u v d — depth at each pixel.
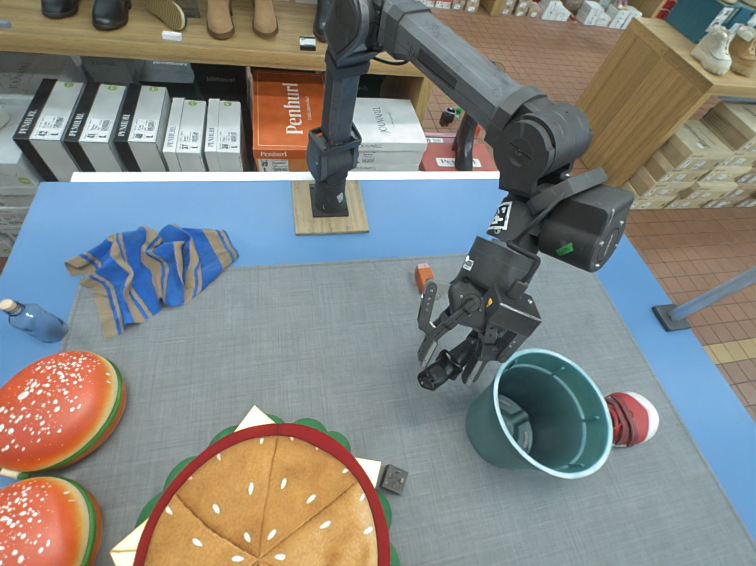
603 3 4.490
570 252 0.327
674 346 0.742
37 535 0.372
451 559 0.486
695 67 1.918
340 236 0.758
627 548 0.527
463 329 0.682
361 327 0.651
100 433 0.462
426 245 0.783
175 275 0.640
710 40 1.908
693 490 0.587
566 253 0.331
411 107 1.640
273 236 0.731
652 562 0.522
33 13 1.219
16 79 1.419
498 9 3.886
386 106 1.613
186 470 0.425
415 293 0.709
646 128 2.190
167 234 0.666
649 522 0.550
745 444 0.648
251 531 0.376
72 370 0.462
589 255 0.313
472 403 0.581
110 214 0.697
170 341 0.583
